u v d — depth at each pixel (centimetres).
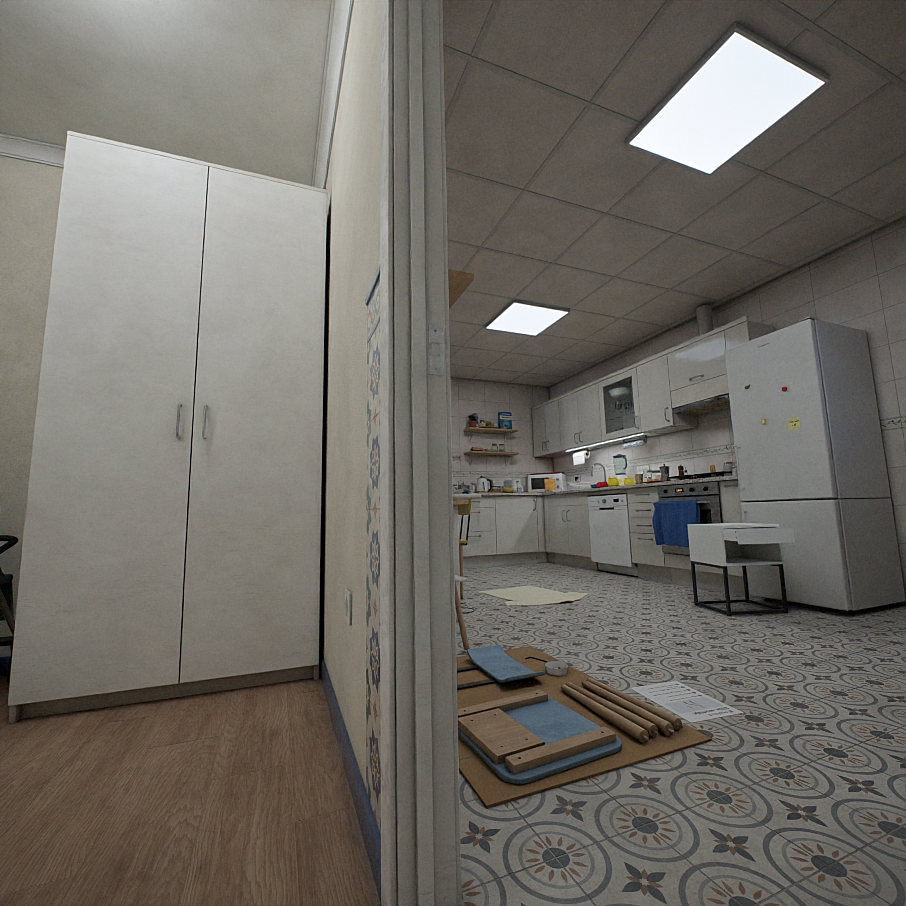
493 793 104.0
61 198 168.1
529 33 172.5
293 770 116.3
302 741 131.4
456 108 204.7
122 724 143.9
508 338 480.9
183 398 174.9
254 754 124.5
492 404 632.9
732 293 388.8
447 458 82.5
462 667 187.7
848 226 296.7
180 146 221.6
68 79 185.3
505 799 101.7
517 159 235.5
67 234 167.4
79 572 155.6
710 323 402.5
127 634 158.4
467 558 533.9
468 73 187.9
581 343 499.9
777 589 294.5
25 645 147.6
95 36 168.9
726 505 339.4
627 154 233.5
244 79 188.2
